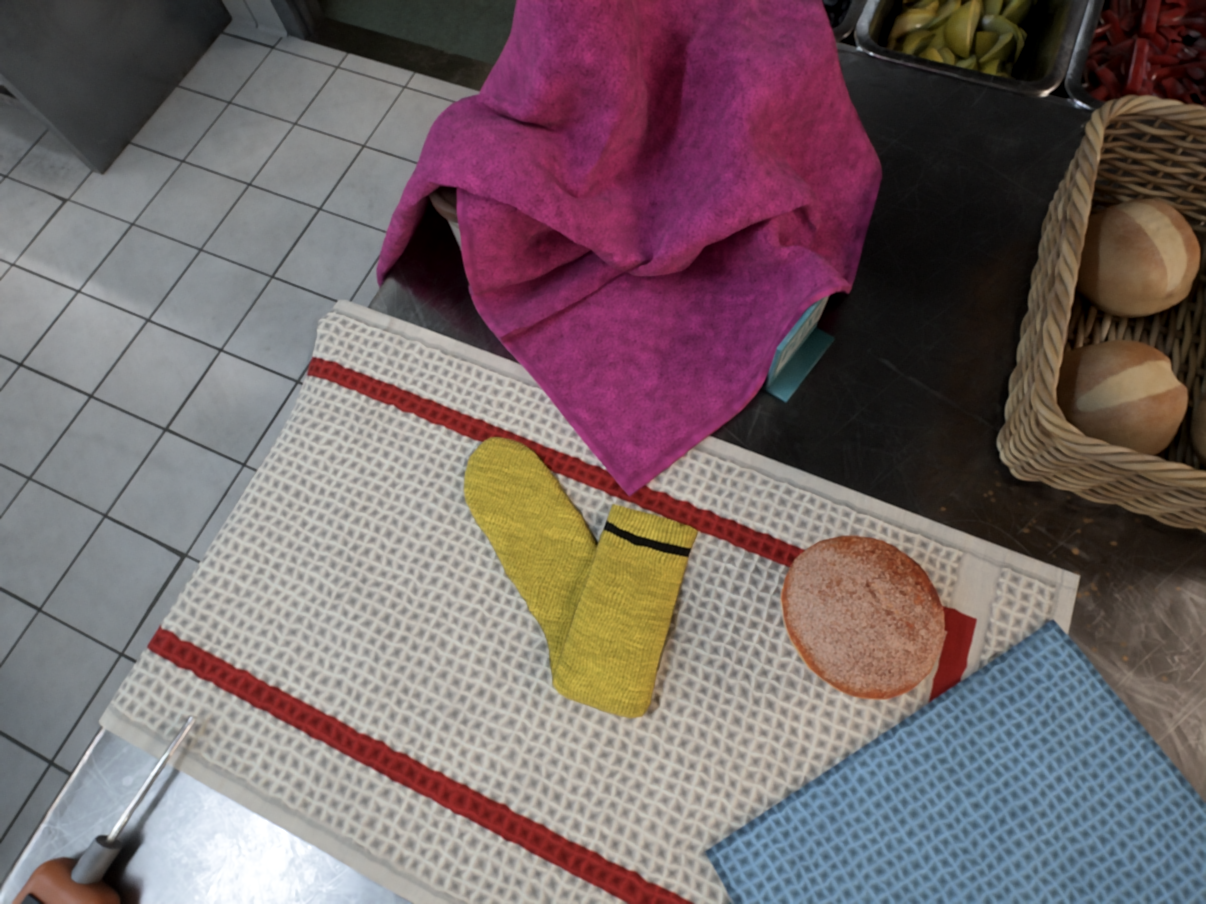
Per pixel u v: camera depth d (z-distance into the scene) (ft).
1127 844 1.209
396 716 1.373
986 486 1.472
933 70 1.875
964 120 1.819
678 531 1.442
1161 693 1.311
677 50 1.529
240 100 6.126
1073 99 1.812
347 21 6.396
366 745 1.358
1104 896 1.185
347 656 1.421
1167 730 1.289
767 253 1.516
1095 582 1.389
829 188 1.716
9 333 5.403
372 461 1.571
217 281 5.449
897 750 1.281
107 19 5.503
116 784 1.374
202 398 5.087
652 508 1.489
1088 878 1.195
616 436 1.539
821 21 1.500
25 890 1.248
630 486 1.496
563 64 1.350
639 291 1.677
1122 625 1.358
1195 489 1.173
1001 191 1.734
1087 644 1.350
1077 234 1.341
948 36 2.115
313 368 1.680
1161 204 1.464
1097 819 1.225
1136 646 1.343
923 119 1.829
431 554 1.485
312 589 1.479
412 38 6.262
